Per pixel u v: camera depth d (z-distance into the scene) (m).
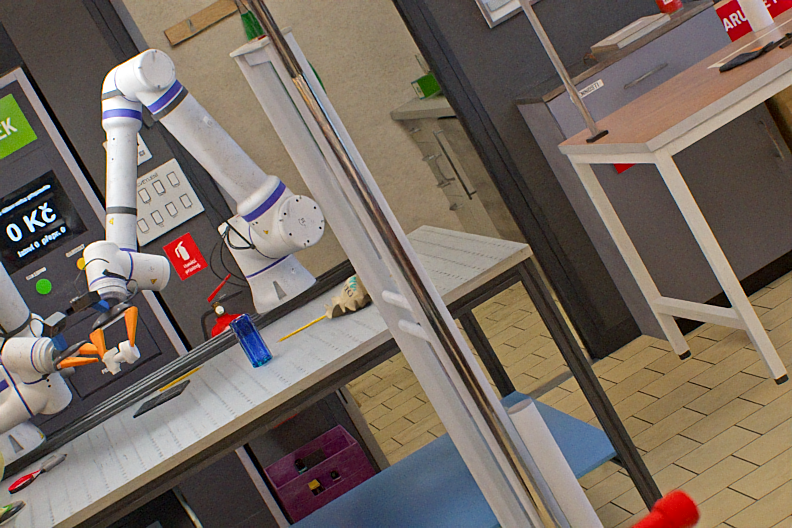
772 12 7.613
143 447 5.618
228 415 5.407
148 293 7.245
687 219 6.142
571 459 5.712
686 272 7.221
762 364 6.490
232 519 7.347
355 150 4.635
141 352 7.251
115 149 6.214
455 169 9.251
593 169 7.137
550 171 7.503
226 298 7.190
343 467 6.964
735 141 7.231
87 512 5.268
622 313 7.583
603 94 7.130
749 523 5.283
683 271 7.218
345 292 5.931
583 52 7.504
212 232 7.278
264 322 6.462
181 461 5.305
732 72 6.440
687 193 6.118
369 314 5.709
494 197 9.025
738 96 6.126
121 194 6.184
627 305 7.573
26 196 7.150
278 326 6.336
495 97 7.450
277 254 6.374
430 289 4.680
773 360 6.196
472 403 4.713
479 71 7.433
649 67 7.157
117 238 6.157
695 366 6.857
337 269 6.564
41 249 7.169
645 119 6.471
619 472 6.228
